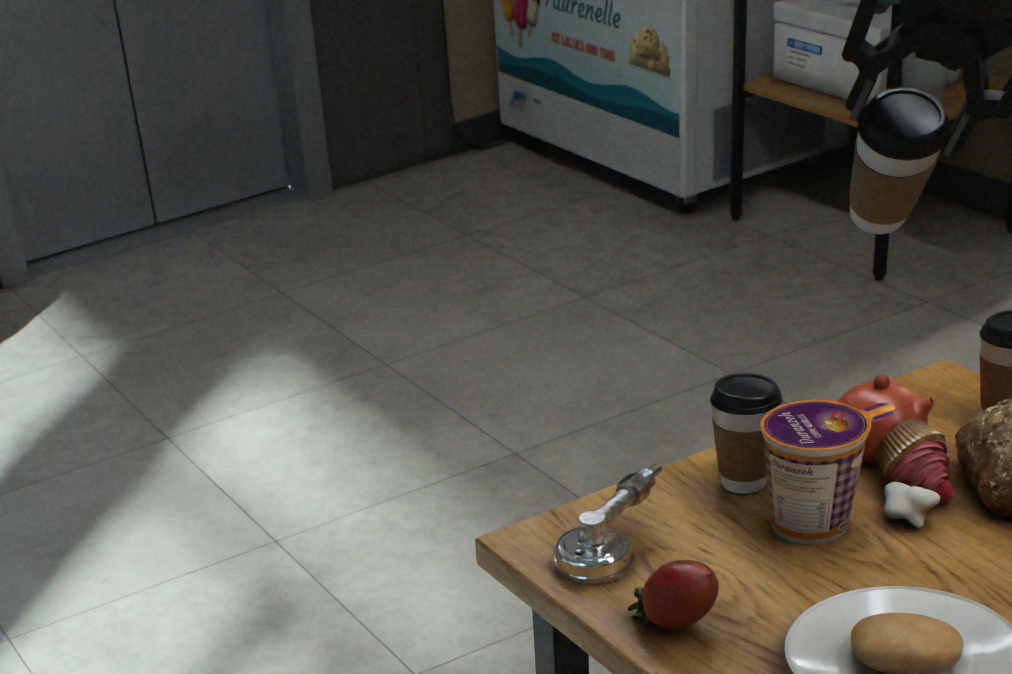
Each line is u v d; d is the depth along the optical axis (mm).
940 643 1317
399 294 4496
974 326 3941
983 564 1467
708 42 4403
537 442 3726
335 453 3795
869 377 3793
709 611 1457
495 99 5343
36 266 4982
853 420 1488
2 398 4249
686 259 4462
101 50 4805
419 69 5167
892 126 1221
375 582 3329
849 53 1211
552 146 5323
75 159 4923
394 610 3238
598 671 2998
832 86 4245
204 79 4991
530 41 5005
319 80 5029
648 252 4531
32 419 4127
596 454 3649
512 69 5150
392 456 3751
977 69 1179
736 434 1564
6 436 4066
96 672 3183
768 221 4611
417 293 4487
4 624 3363
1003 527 1511
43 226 4976
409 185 5183
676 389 3856
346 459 3765
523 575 1540
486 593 3249
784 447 1468
